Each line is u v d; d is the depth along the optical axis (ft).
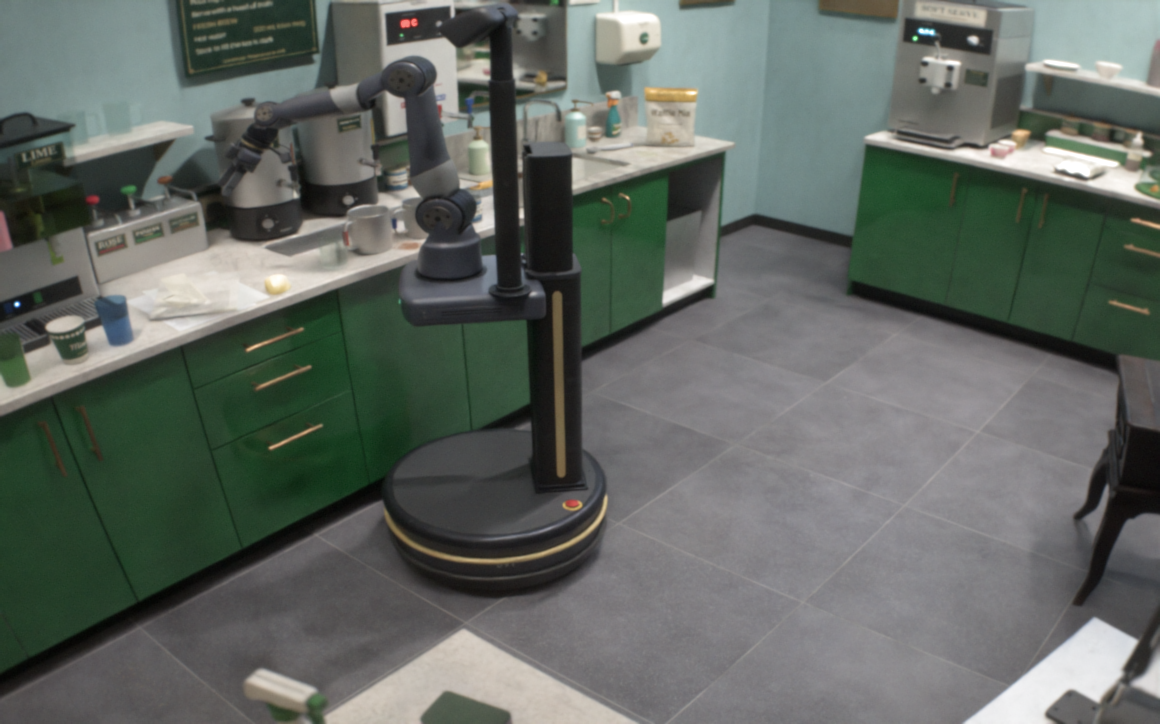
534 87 11.651
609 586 8.438
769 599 8.277
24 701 6.788
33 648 6.853
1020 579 8.444
